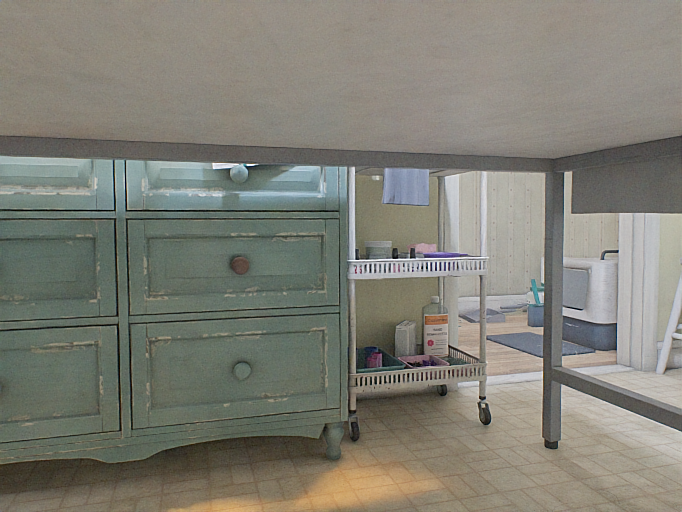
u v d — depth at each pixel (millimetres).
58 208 1118
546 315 1384
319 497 1144
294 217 1260
